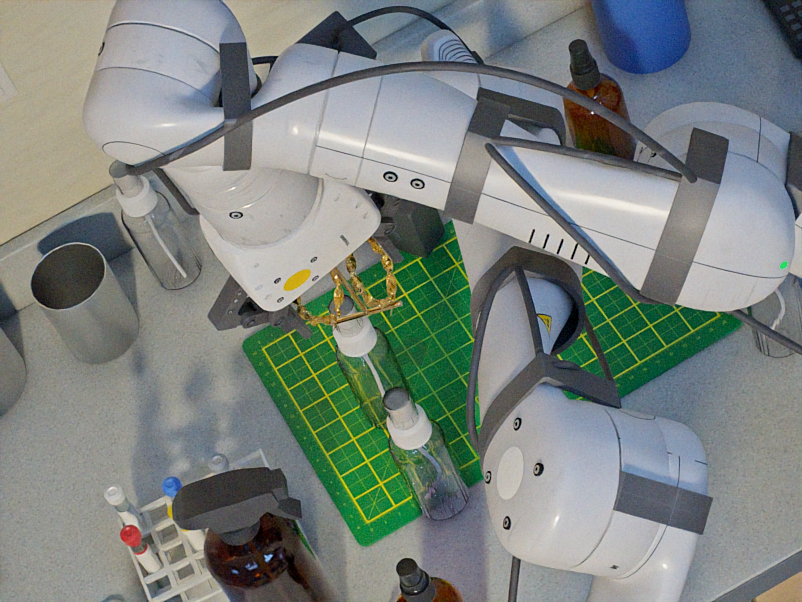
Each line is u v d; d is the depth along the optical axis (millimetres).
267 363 1849
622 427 1152
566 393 1758
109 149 1176
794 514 1649
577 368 1179
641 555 1153
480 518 1718
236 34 1200
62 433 1867
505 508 1157
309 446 1792
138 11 1170
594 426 1143
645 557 1154
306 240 1376
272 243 1340
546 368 1164
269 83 1169
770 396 1712
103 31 1788
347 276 1883
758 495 1666
